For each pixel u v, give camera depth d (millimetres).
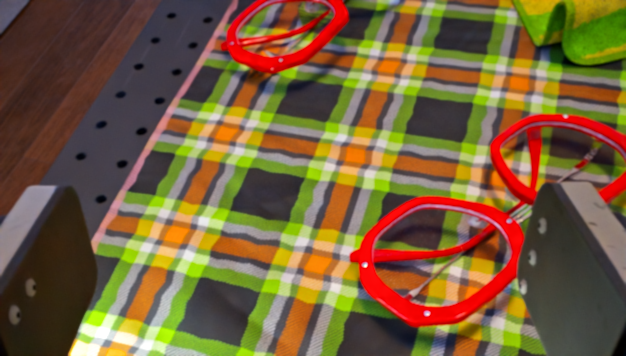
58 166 329
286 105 337
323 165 313
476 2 369
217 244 293
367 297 271
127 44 1801
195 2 394
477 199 293
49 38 1847
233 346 264
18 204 99
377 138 319
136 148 331
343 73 347
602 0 310
